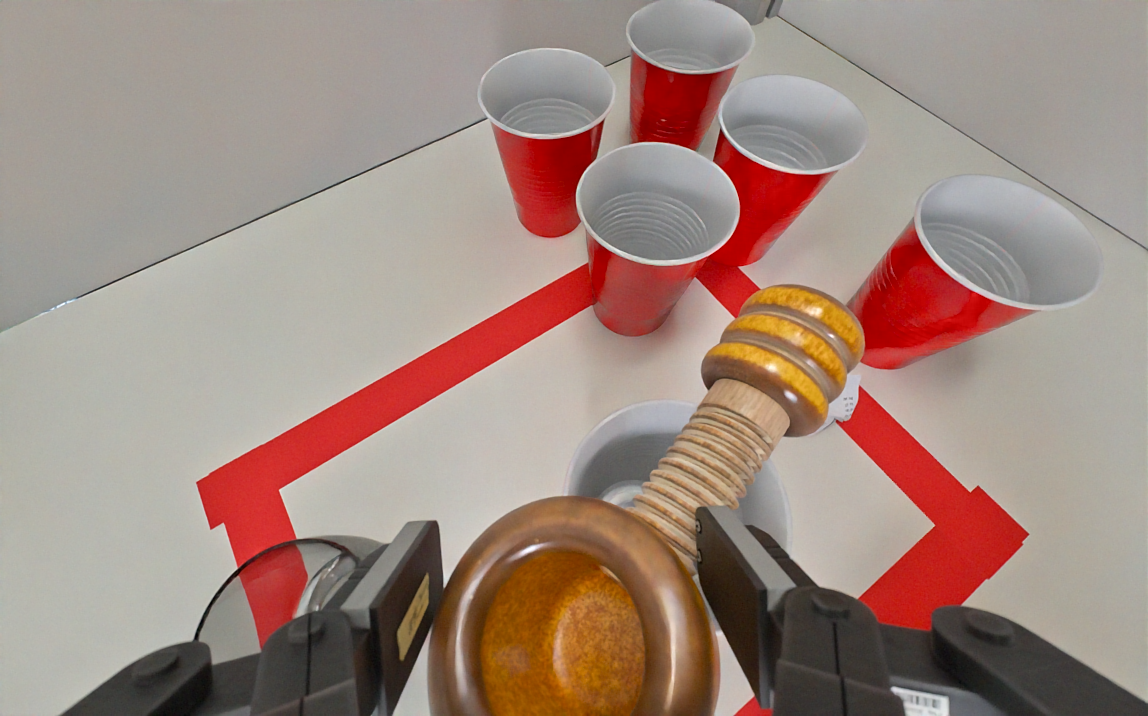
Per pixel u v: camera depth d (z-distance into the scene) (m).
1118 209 0.392
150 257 0.384
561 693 0.125
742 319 0.136
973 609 0.067
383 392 0.336
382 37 0.358
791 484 0.305
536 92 0.348
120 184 0.333
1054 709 0.050
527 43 0.433
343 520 0.297
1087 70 0.367
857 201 0.416
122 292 0.377
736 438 0.123
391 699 0.081
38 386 0.340
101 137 0.307
